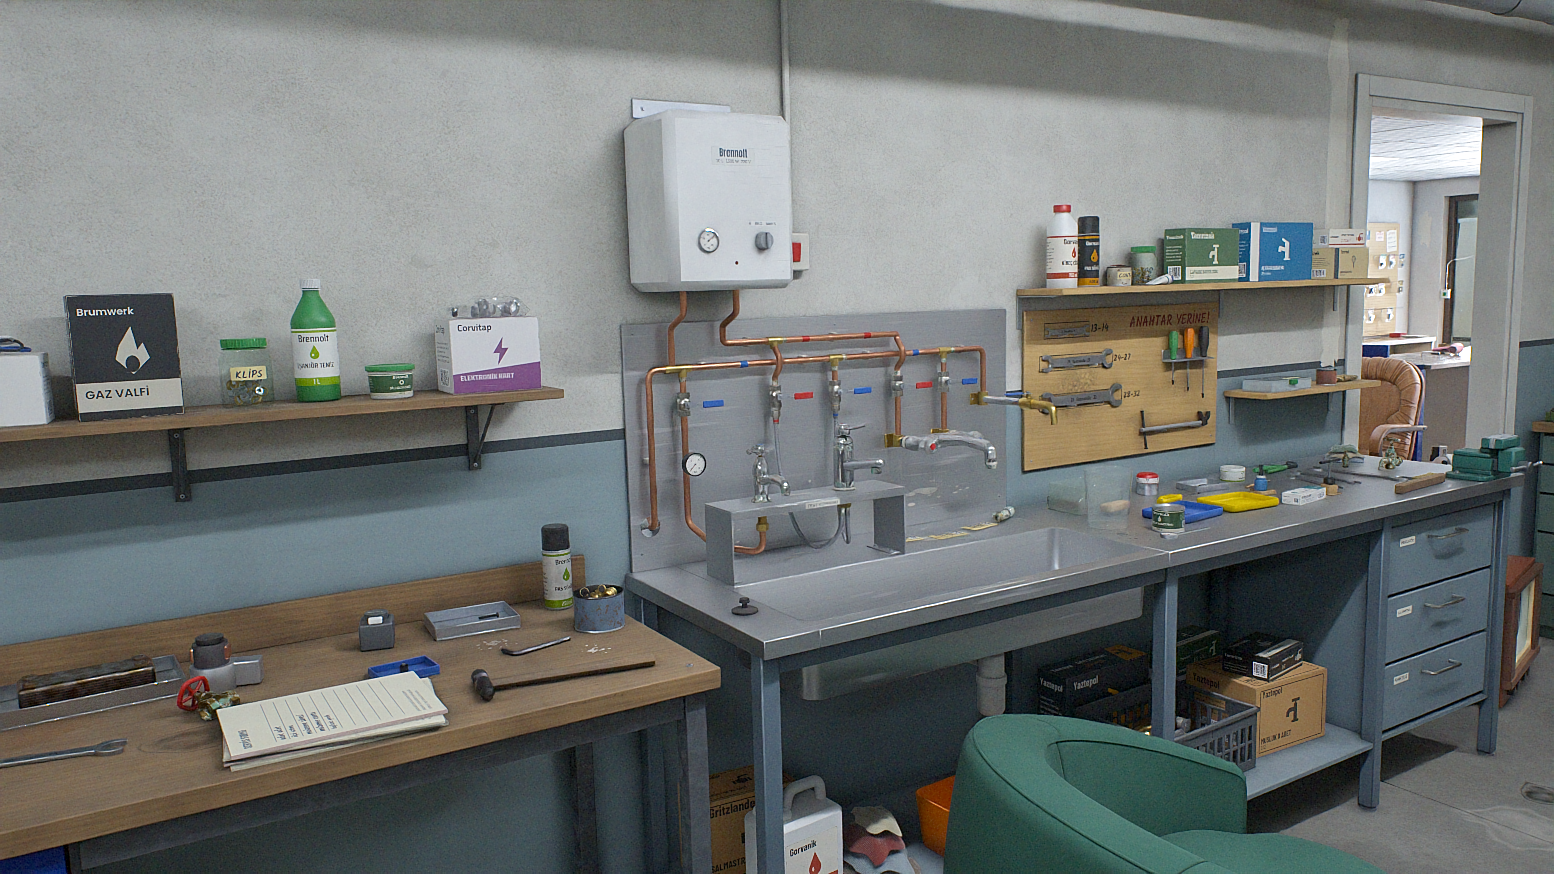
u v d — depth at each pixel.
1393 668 3.195
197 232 1.979
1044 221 3.056
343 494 2.152
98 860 1.462
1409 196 10.622
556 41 2.288
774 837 2.070
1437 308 10.567
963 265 2.919
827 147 2.661
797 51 2.592
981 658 2.538
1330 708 3.287
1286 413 3.719
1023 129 2.984
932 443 2.700
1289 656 3.146
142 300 1.805
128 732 1.693
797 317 2.652
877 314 2.775
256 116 2.010
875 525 2.678
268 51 2.011
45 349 1.876
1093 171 3.137
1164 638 2.617
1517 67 4.285
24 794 1.487
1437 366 7.147
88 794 1.482
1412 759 3.503
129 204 1.920
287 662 2.000
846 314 2.736
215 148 1.981
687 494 2.504
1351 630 3.209
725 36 2.490
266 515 2.083
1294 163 3.614
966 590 2.275
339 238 2.104
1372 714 3.136
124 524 1.962
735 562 2.558
